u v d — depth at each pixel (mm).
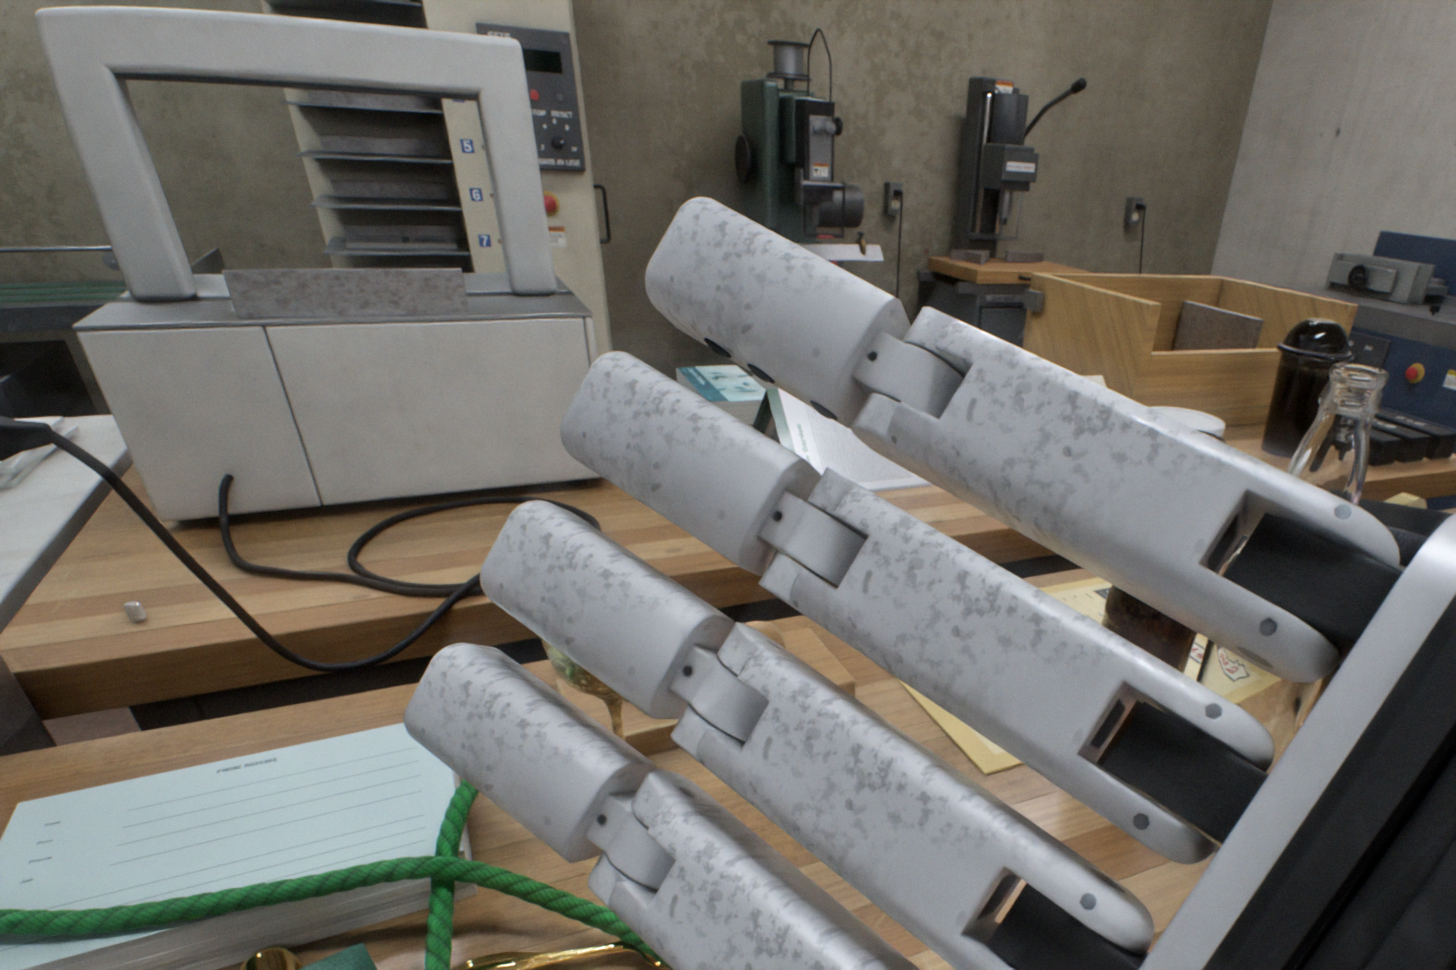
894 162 3164
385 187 2384
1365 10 3171
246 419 791
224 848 430
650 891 95
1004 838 78
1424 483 1276
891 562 85
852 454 1021
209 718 729
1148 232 3809
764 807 88
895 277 3400
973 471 83
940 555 83
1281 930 58
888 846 82
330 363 799
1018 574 1073
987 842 79
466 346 843
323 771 485
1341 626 70
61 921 371
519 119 855
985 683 80
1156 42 3366
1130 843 528
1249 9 3466
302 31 751
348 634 696
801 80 2693
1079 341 1369
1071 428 80
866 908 469
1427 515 815
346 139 2292
